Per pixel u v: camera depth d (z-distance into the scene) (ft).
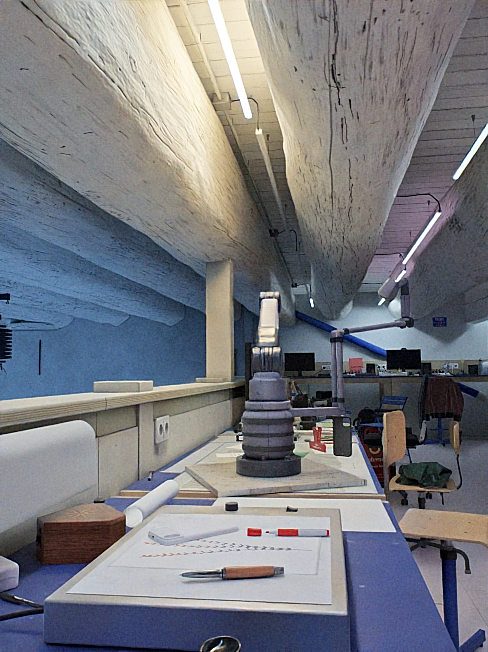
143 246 15.444
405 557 3.267
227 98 8.966
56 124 5.021
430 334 31.440
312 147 6.690
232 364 11.576
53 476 3.284
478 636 7.218
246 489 4.956
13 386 34.590
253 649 2.139
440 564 10.396
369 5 3.857
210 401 9.451
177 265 18.966
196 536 3.031
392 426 7.290
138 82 5.391
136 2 5.409
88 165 6.039
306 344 32.339
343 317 32.034
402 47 4.424
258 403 5.630
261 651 2.134
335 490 5.120
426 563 10.459
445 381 26.716
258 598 2.237
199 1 6.779
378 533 3.755
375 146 6.350
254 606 2.174
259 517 3.483
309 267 24.217
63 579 2.984
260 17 4.865
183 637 2.178
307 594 2.271
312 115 5.833
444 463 21.598
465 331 31.197
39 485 3.121
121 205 7.628
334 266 13.600
